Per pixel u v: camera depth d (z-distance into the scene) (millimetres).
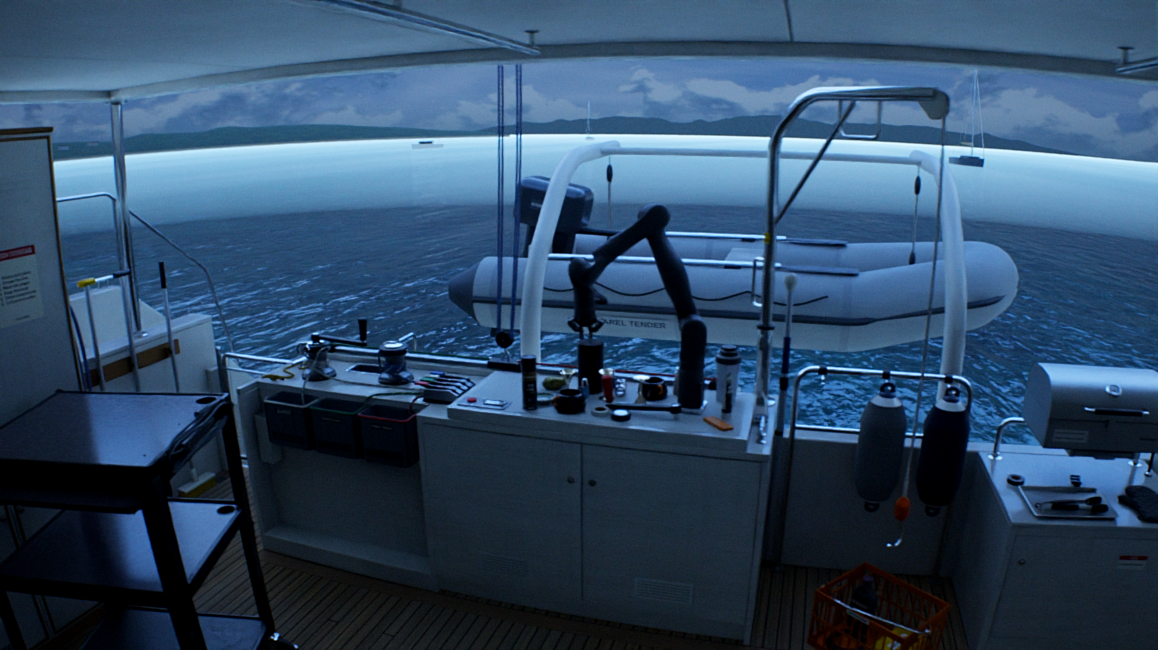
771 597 2899
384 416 2929
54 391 2325
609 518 2628
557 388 2921
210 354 3848
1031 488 2415
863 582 2596
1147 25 1303
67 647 2325
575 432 2589
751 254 4609
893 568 2995
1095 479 2451
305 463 3129
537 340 3363
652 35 2149
